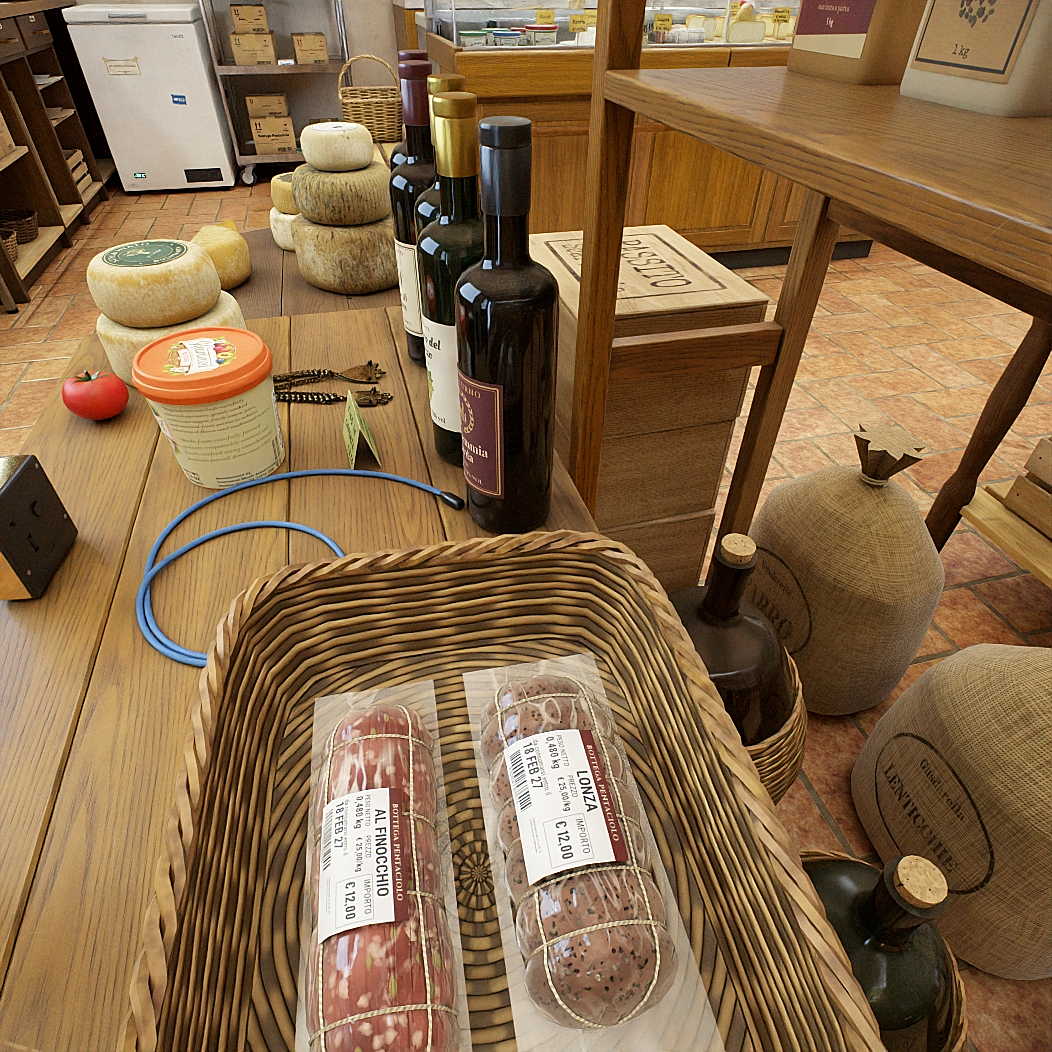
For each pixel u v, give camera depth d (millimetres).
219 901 309
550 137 2431
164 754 406
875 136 367
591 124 641
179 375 544
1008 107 415
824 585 1063
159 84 3566
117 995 312
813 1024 262
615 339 793
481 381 473
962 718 837
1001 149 344
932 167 311
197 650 468
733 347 823
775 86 517
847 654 1086
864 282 2909
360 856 296
